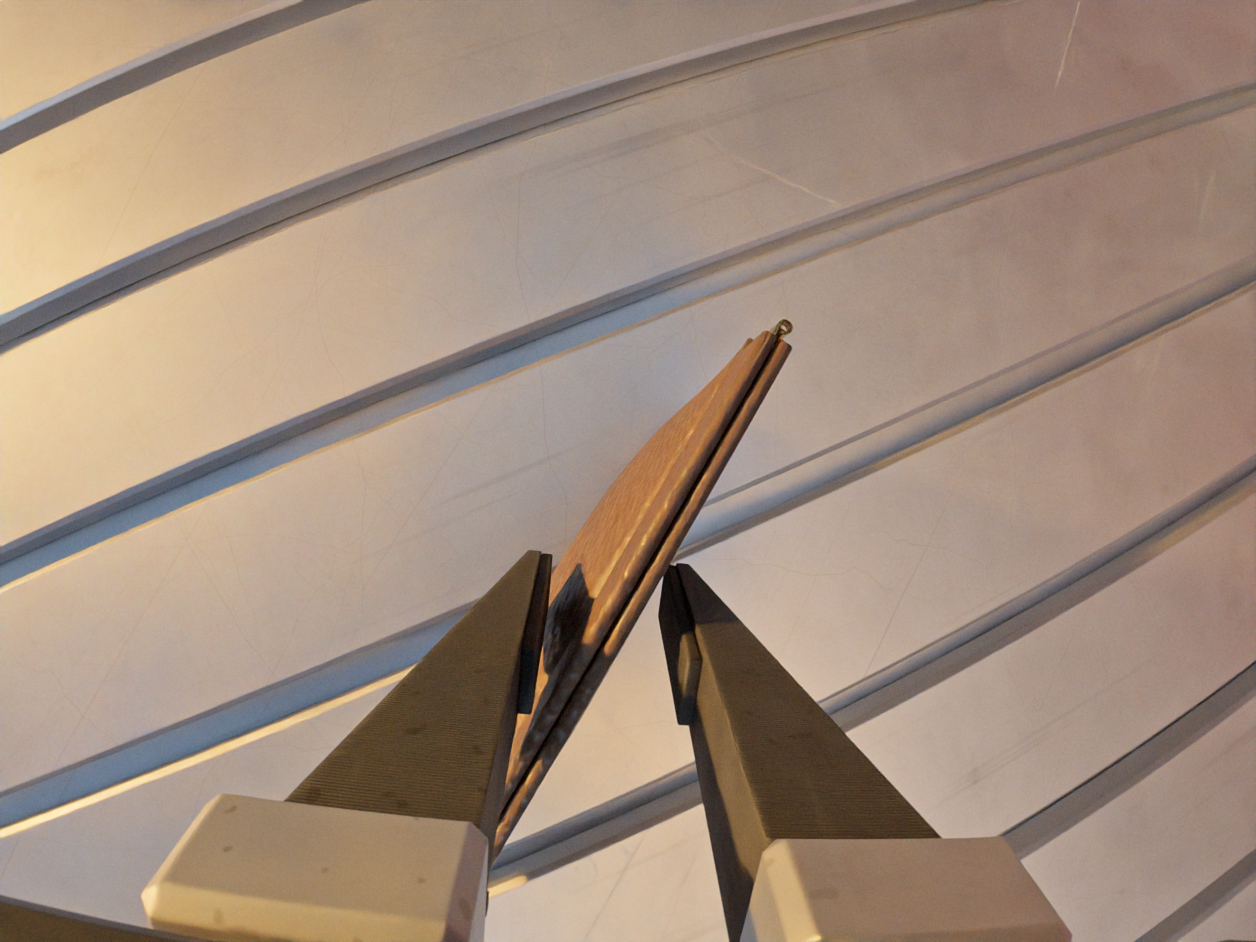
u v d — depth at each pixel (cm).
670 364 16.9
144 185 16.1
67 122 16.1
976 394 19.0
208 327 16.0
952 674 16.9
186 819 14.8
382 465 16.1
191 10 16.7
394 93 17.0
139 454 15.5
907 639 16.9
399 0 17.2
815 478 18.3
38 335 16.6
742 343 17.2
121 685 14.9
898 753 16.6
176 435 15.6
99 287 16.3
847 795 5.9
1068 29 19.3
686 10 18.0
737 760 6.4
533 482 16.4
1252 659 17.8
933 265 17.9
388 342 16.3
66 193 15.9
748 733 6.7
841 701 17.7
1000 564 17.3
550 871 15.5
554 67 17.4
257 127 16.5
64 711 14.7
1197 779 17.3
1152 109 19.4
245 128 16.5
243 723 16.3
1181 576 17.8
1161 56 19.6
